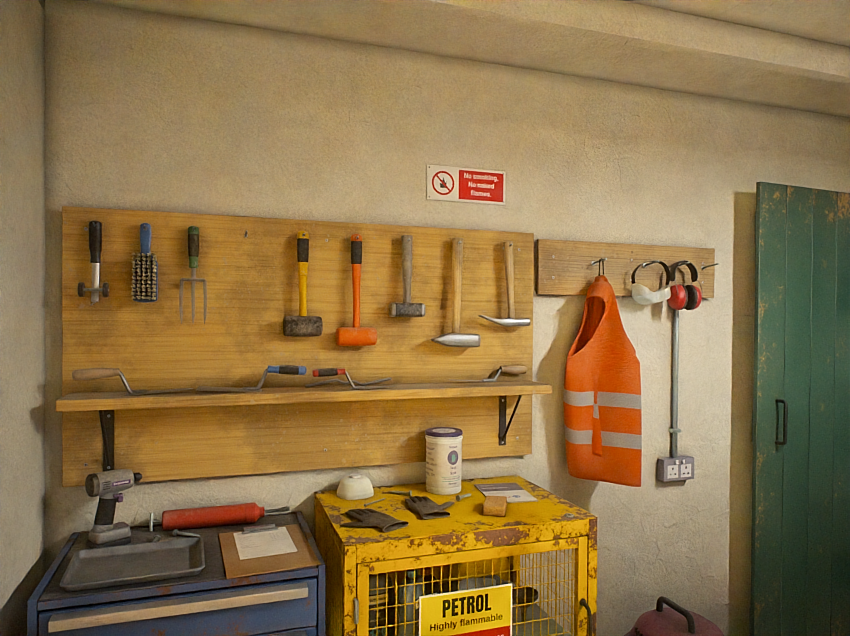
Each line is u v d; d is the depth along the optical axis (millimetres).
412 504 1843
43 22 1742
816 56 1999
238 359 1907
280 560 1593
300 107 1991
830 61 2019
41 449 1736
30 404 1631
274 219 1935
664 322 2459
